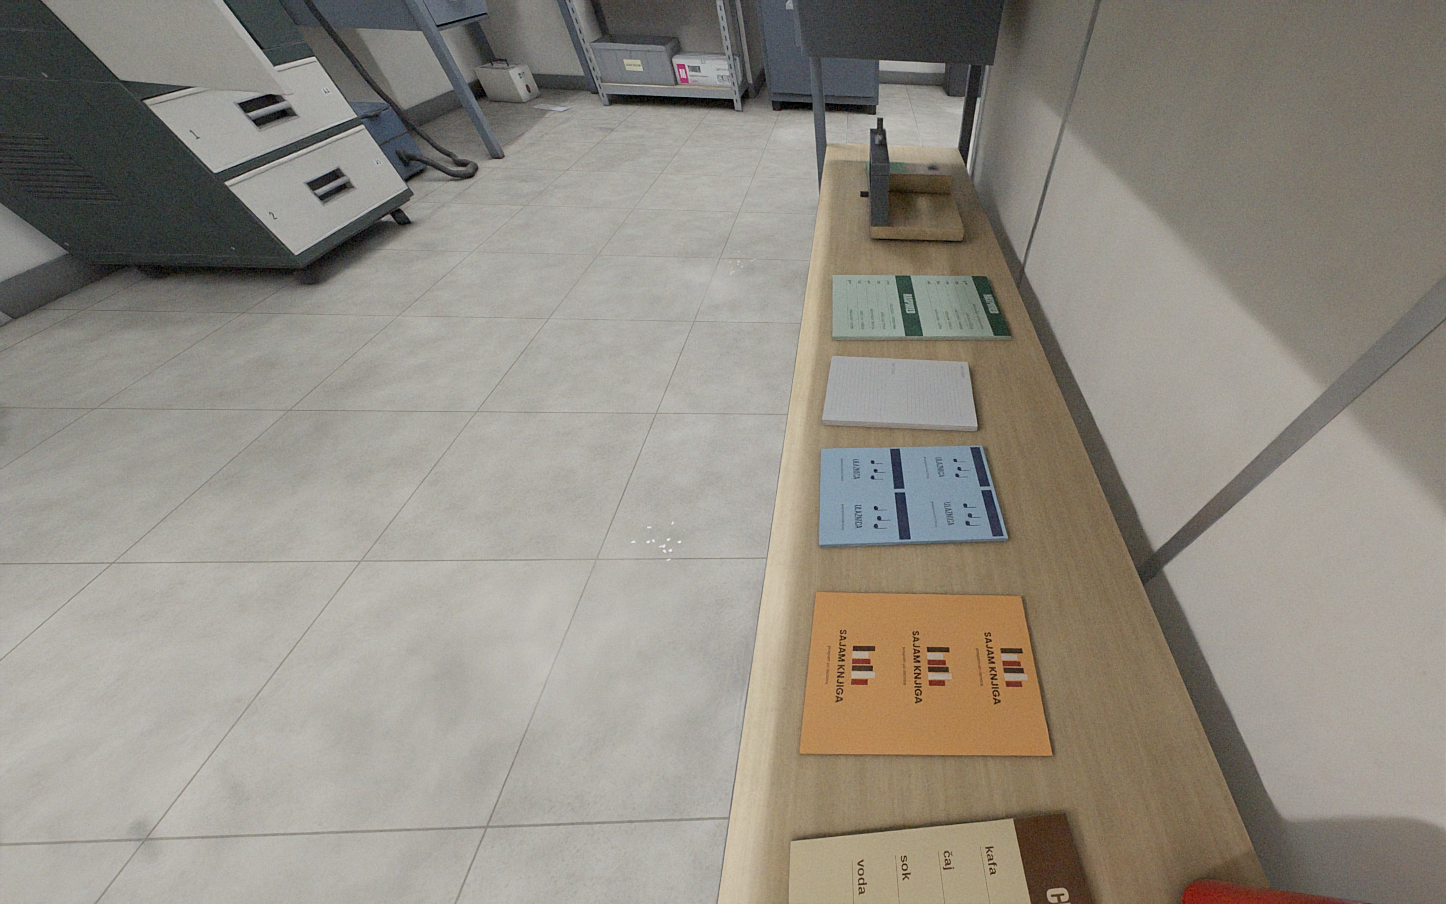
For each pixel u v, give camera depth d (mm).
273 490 933
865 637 578
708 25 2761
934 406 847
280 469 967
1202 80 627
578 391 1157
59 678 701
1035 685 550
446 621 780
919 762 499
